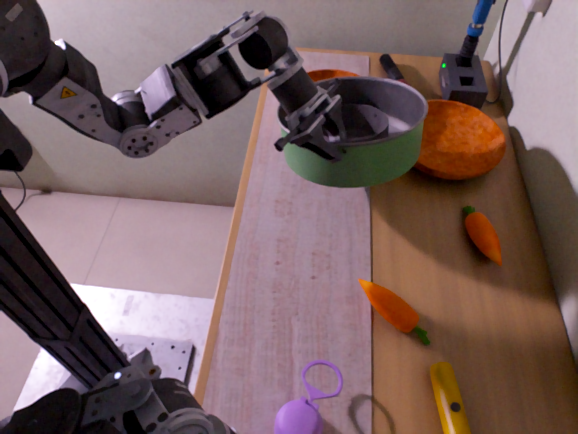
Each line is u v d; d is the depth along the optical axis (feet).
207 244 5.633
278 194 2.863
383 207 2.815
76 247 5.588
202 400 2.111
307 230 2.697
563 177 2.504
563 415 2.082
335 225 2.721
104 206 5.981
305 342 2.279
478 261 2.584
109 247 5.593
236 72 2.055
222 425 1.273
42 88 1.681
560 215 2.502
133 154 2.132
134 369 1.193
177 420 1.067
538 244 2.658
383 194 2.879
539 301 2.434
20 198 6.051
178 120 2.058
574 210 2.370
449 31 3.786
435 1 3.602
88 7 3.946
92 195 6.093
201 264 5.458
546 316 2.381
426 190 2.903
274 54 1.983
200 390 2.139
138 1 3.857
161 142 2.136
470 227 2.619
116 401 1.093
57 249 5.568
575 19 2.512
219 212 5.937
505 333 2.323
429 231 2.708
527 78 3.057
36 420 1.140
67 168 5.711
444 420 1.980
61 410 1.135
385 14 3.729
